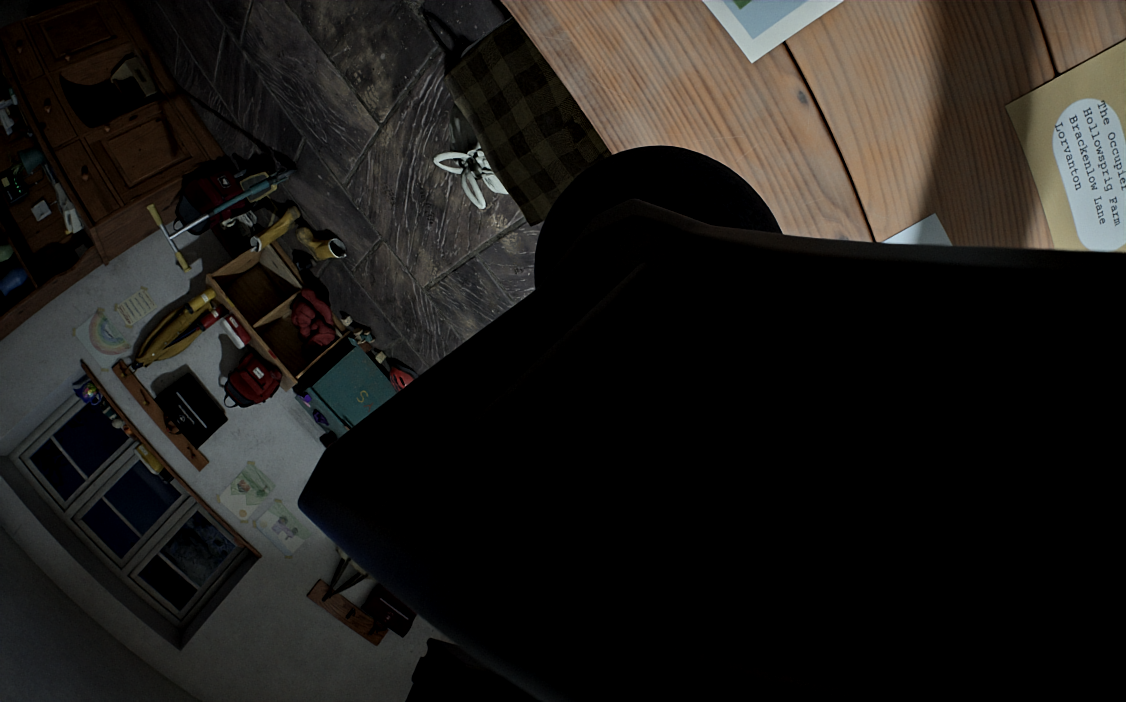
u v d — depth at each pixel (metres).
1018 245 0.189
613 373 0.051
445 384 0.061
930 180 0.203
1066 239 0.166
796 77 0.211
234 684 1.743
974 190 0.190
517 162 0.743
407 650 2.508
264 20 1.253
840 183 0.237
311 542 2.316
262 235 1.866
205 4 1.317
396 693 2.356
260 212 2.163
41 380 1.448
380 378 2.439
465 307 1.765
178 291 2.076
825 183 0.242
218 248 2.283
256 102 1.579
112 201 1.527
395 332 2.193
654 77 0.254
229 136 1.851
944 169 0.194
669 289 0.054
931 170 0.200
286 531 2.231
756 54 0.213
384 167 1.475
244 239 2.393
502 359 0.068
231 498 2.064
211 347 2.168
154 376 1.906
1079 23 0.101
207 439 1.985
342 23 1.136
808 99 0.216
